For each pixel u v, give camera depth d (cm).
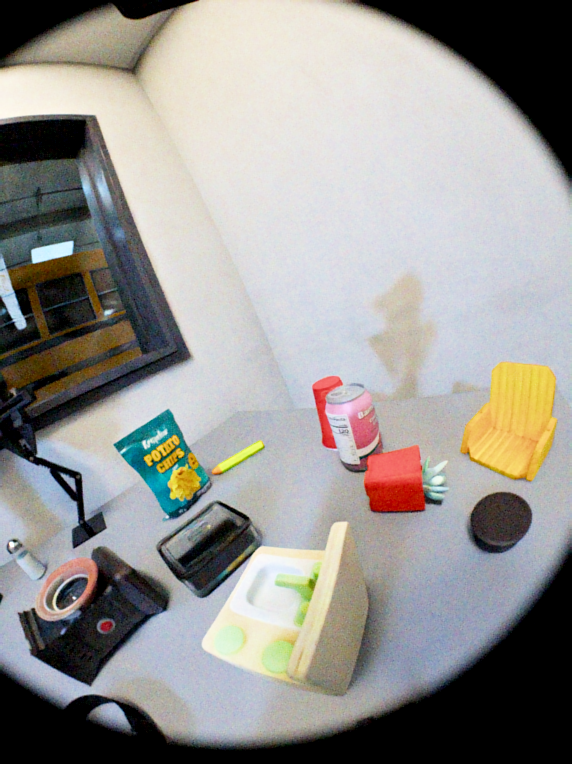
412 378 61.7
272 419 60.1
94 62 54.5
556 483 8.0
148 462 34.4
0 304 266.0
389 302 59.1
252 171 68.9
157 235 72.1
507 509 9.9
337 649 5.8
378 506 20.3
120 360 267.3
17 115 36.7
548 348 28.7
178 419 67.0
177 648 12.6
